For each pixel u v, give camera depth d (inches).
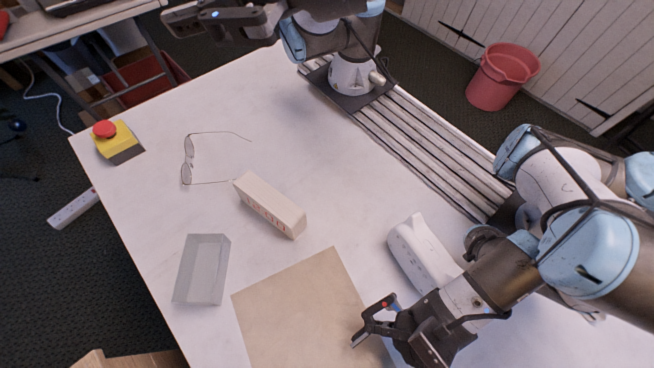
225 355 17.08
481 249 14.86
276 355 17.18
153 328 43.56
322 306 18.68
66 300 45.05
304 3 8.00
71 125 62.93
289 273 19.67
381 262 20.33
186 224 21.19
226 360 16.95
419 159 23.80
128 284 46.63
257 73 30.03
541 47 64.95
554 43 62.68
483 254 14.36
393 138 24.89
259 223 21.46
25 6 36.04
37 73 70.83
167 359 28.10
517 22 65.65
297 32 19.60
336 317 18.38
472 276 13.48
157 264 19.63
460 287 13.59
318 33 19.07
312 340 17.66
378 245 20.96
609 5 52.98
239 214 21.77
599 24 55.49
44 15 35.36
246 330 17.79
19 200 53.37
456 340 13.02
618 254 7.30
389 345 17.70
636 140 67.49
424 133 25.15
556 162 13.23
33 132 61.53
